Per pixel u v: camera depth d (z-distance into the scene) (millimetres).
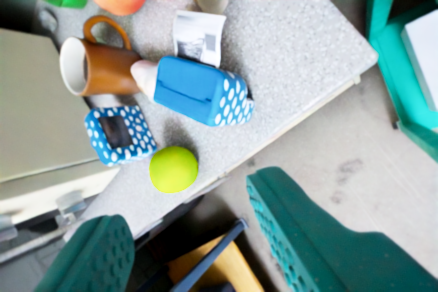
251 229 1395
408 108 715
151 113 377
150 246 1636
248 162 1323
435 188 879
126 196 464
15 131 344
